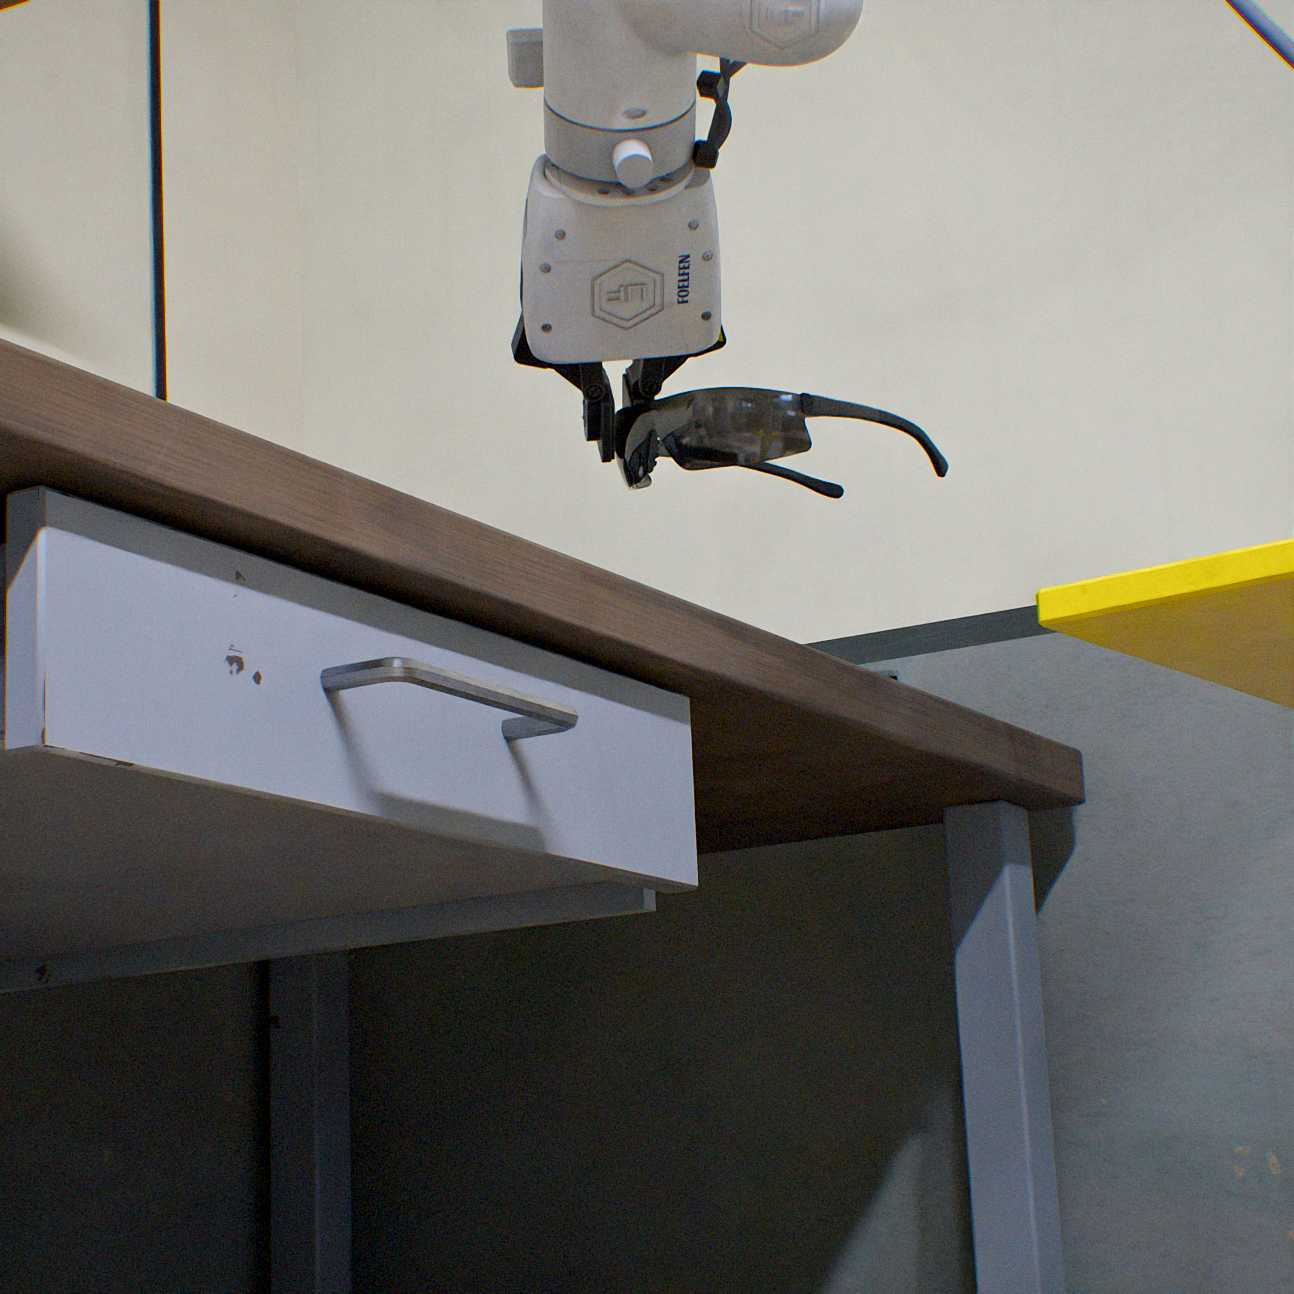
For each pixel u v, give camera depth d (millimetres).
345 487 1162
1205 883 1772
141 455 1054
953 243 1938
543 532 2065
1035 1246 1704
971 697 1872
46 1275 1823
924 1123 1838
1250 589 887
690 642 1390
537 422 2085
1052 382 1883
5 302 1927
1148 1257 1750
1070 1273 1773
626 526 2030
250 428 2136
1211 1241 1733
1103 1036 1788
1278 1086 1728
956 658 1883
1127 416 1852
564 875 1388
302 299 2216
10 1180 1808
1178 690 1802
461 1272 1992
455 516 1229
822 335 1977
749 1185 1892
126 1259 1888
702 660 1398
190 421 1082
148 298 2057
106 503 1078
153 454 1060
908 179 1964
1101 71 1905
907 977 1861
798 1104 1884
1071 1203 1780
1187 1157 1749
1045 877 1825
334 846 1280
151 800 1156
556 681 1312
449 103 2176
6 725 1020
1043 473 1875
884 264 1962
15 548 1033
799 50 1384
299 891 1402
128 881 1350
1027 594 1866
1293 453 1793
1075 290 1887
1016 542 1876
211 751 1091
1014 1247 1709
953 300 1930
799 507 1962
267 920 1492
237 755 1104
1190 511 1820
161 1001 1954
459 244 2149
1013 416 1893
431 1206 2013
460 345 2132
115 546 1061
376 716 1186
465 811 1232
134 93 2080
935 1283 1816
